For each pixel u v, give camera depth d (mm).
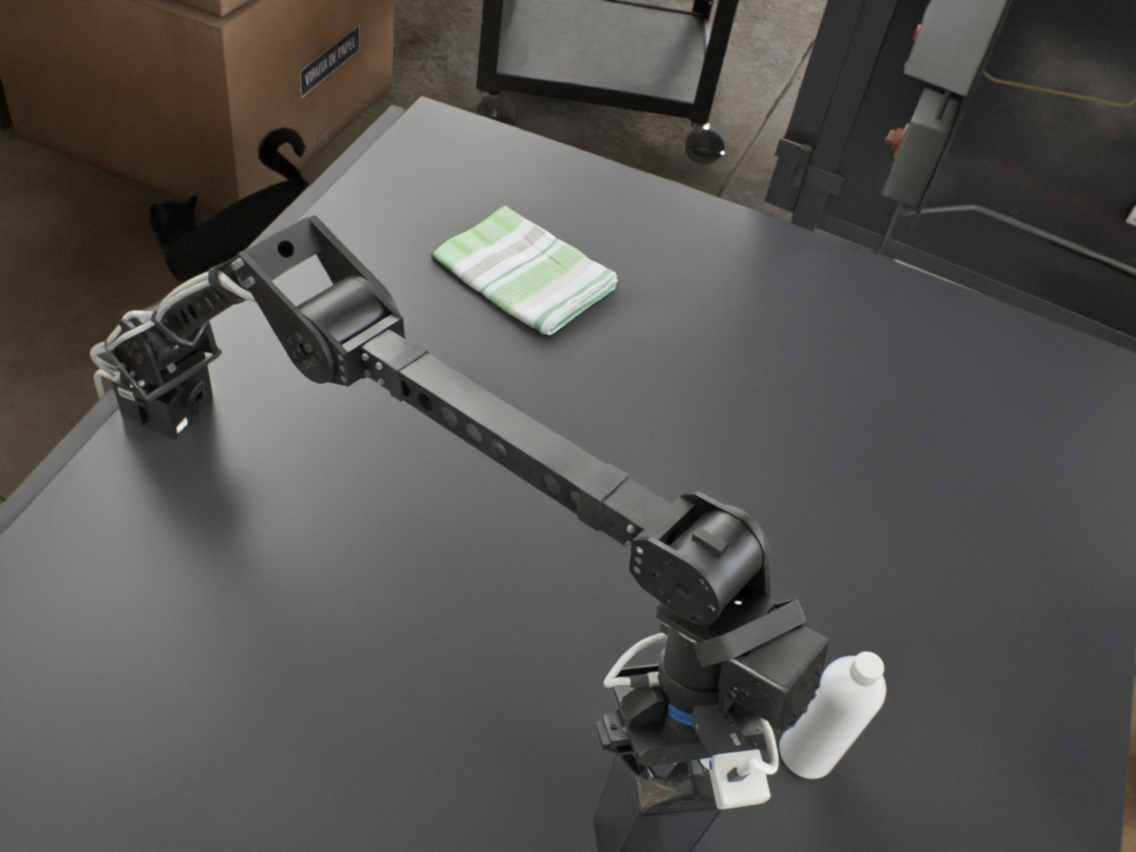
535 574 1267
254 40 2462
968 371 1596
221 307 1050
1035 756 1189
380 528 1281
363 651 1173
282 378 1413
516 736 1132
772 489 1397
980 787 1156
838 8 1883
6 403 2275
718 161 3197
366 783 1077
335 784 1072
